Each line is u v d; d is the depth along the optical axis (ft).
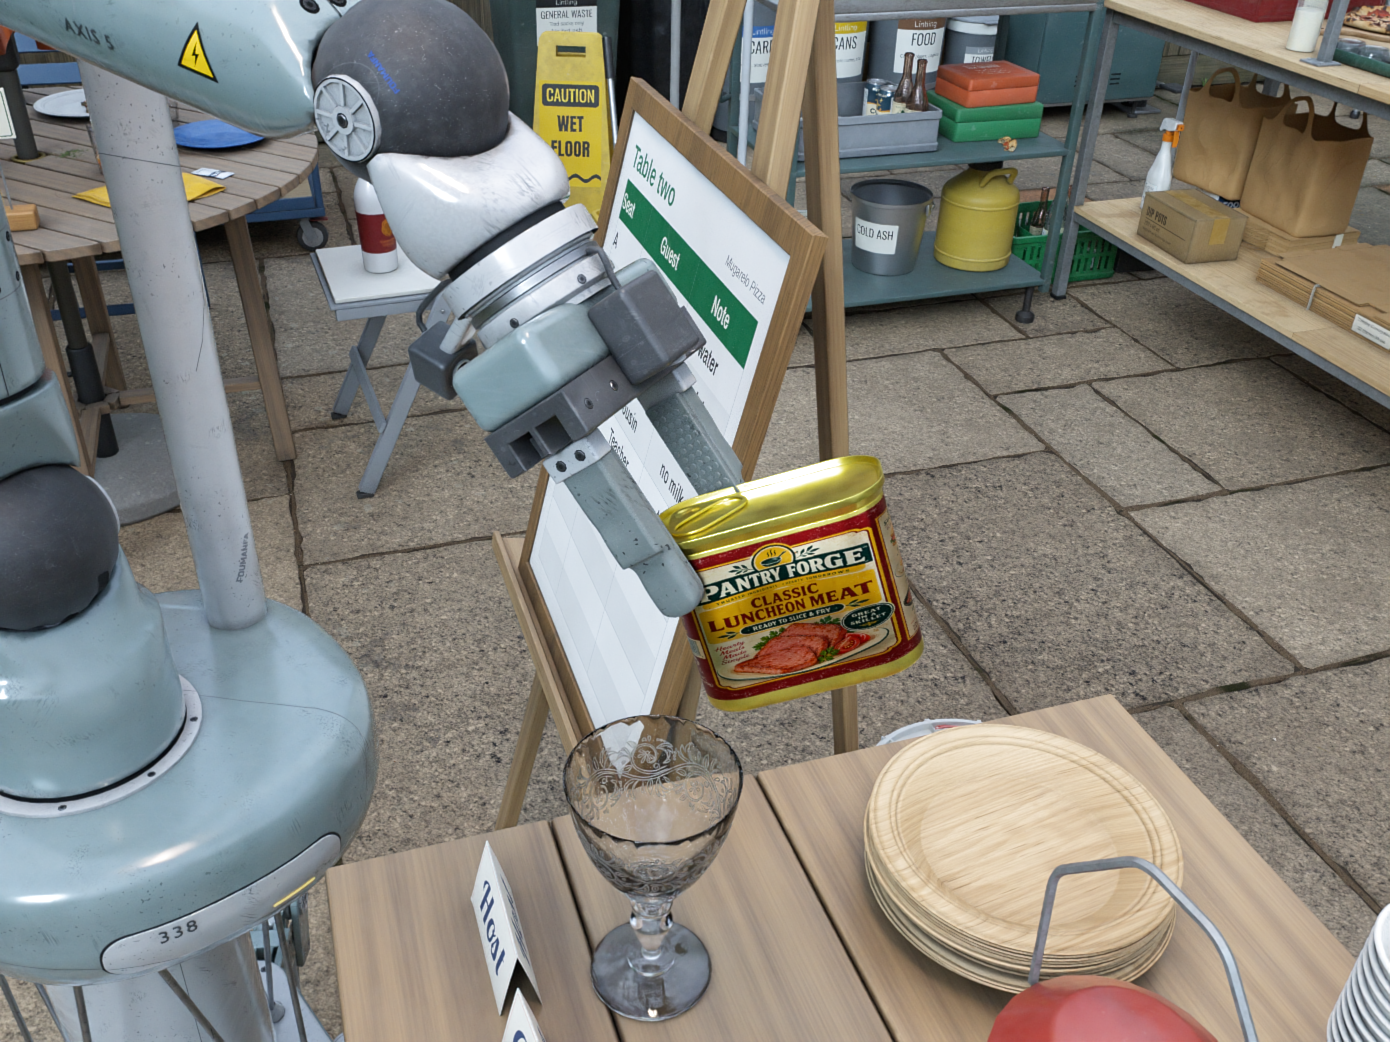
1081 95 11.123
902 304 12.653
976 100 11.333
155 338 3.080
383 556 8.709
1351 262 10.592
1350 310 9.884
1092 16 10.772
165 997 3.476
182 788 3.048
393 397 10.684
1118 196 15.705
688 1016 2.394
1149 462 10.098
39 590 2.738
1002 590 8.567
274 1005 4.572
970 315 12.474
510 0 14.480
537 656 4.372
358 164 1.623
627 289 1.615
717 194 3.358
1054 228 11.783
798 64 3.066
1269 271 10.628
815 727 7.359
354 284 8.869
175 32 1.666
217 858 2.956
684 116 3.648
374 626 8.050
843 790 2.906
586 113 13.897
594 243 1.689
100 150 2.849
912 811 2.652
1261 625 8.310
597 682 4.004
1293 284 10.399
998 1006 2.431
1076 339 12.057
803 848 2.755
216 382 3.214
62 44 1.835
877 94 11.626
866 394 10.968
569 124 13.936
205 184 7.579
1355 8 10.571
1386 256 10.735
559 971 2.471
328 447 9.949
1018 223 13.789
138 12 1.687
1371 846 6.695
